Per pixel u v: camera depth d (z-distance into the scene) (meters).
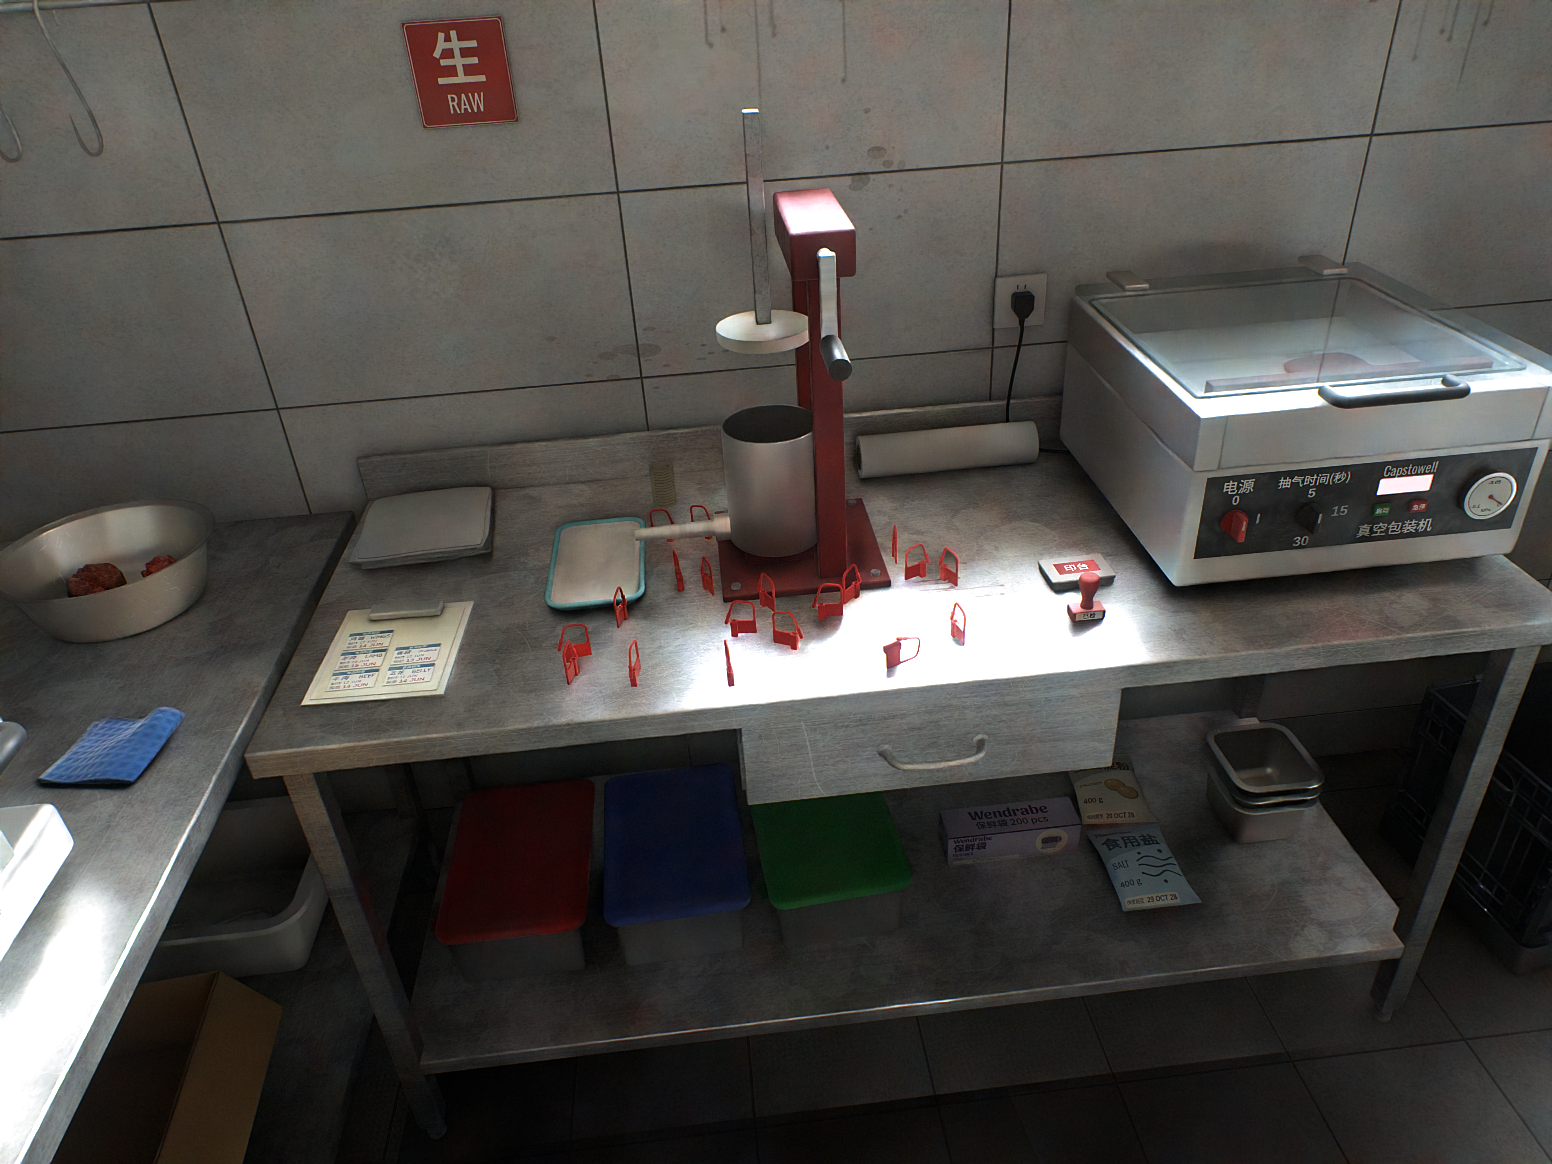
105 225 1.622
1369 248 1.833
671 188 1.674
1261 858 1.932
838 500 1.485
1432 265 1.860
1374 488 1.412
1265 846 1.955
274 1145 1.570
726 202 1.692
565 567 1.632
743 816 2.091
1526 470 1.421
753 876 1.959
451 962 1.831
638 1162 1.726
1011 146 1.690
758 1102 1.802
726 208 1.697
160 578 1.513
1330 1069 1.798
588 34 1.553
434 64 1.549
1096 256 1.794
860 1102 1.793
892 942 1.818
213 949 1.769
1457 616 1.412
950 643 1.420
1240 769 2.039
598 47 1.564
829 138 1.658
